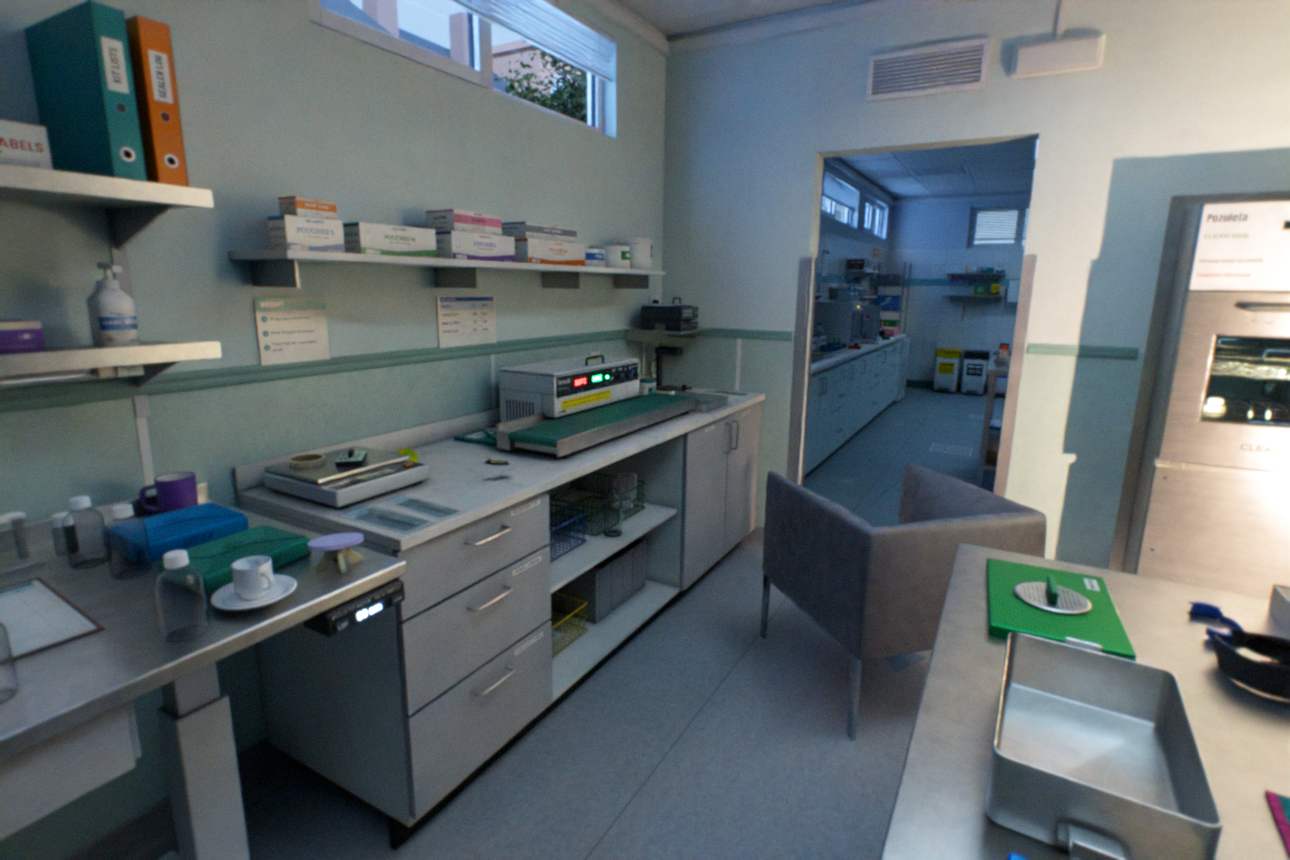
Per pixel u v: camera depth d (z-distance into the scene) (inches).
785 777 77.06
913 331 381.68
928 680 37.77
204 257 64.92
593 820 70.52
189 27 61.59
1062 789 25.93
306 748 71.89
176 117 51.56
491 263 85.52
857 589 79.39
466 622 67.25
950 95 113.41
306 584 47.03
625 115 127.14
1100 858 23.29
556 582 84.00
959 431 266.66
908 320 382.01
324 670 67.35
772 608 117.60
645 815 71.27
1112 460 110.76
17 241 52.79
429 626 62.79
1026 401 115.61
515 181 102.40
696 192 139.59
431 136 87.37
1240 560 95.93
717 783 75.99
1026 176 298.29
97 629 40.41
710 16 126.19
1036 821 26.65
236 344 68.51
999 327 359.48
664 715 87.91
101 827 62.65
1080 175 106.30
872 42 118.02
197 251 64.31
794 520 94.01
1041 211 109.75
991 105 110.70
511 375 97.51
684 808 72.29
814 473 203.59
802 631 109.86
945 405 326.17
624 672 97.57
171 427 64.05
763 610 106.70
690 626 111.01
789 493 95.31
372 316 82.53
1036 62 104.99
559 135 110.47
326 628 45.24
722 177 136.18
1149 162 101.73
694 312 135.21
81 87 48.65
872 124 120.32
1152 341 105.21
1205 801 25.55
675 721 86.73
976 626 43.90
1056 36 104.38
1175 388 95.50
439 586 63.35
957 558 54.97
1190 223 95.83
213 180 64.85
